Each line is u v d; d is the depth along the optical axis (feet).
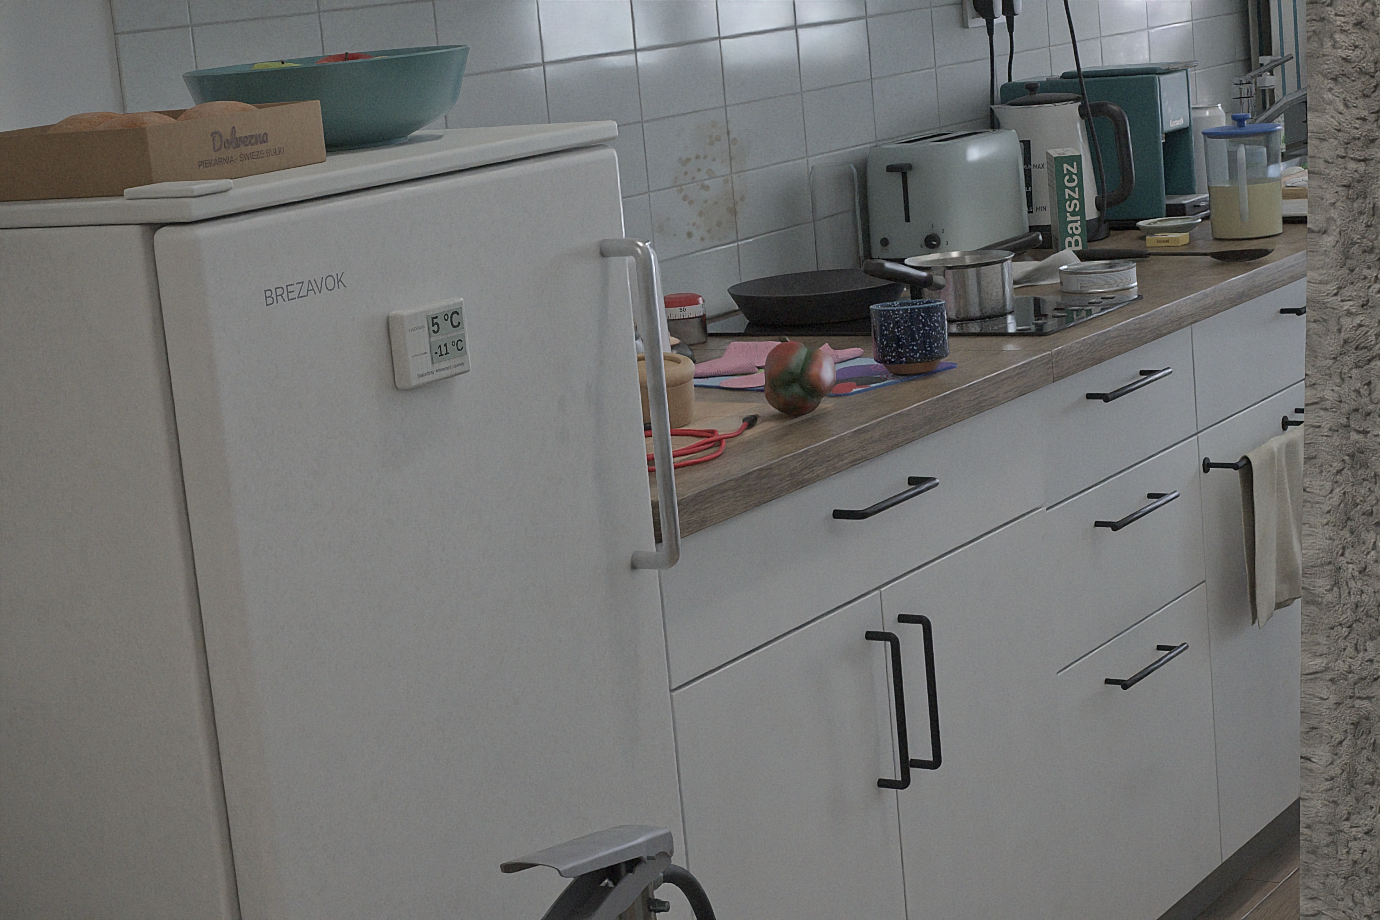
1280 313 12.535
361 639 6.922
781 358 9.159
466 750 7.298
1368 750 1.989
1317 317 1.954
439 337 7.068
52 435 6.761
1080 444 10.761
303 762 6.747
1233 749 12.196
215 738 6.731
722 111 11.978
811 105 12.615
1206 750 11.932
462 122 10.437
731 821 8.538
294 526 6.697
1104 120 13.734
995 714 10.055
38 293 6.683
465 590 7.276
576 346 7.672
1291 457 12.223
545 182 7.528
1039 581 10.335
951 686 9.756
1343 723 2.001
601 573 7.805
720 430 9.109
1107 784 11.065
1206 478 11.848
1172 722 11.607
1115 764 11.126
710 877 8.445
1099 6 15.216
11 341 6.771
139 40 8.983
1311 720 2.020
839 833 9.110
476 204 7.271
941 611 9.677
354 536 6.888
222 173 6.799
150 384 6.538
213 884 6.783
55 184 6.725
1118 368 11.045
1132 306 11.153
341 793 6.872
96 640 6.829
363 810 6.946
